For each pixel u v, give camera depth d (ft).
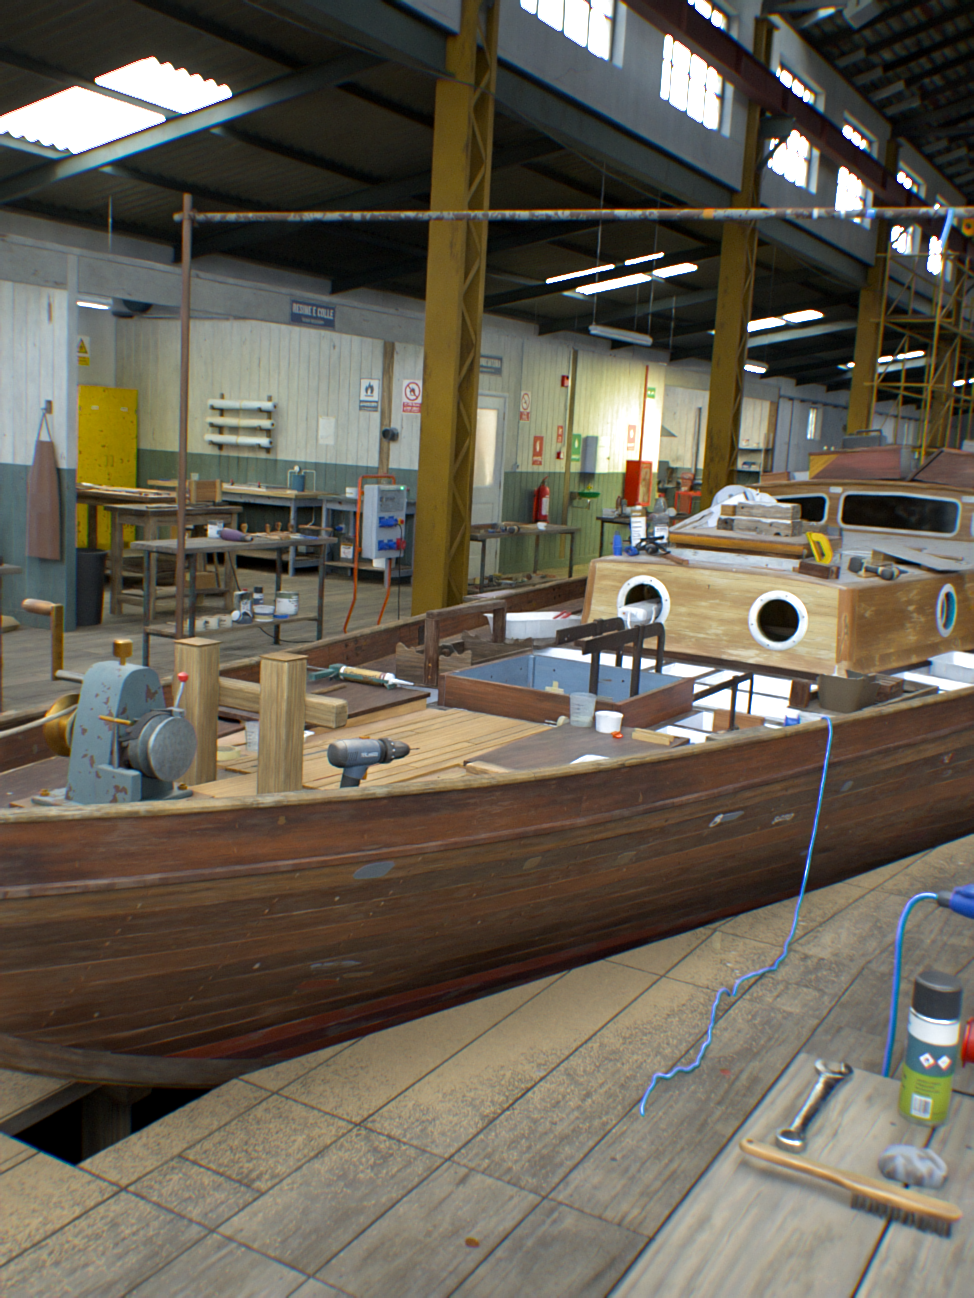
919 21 57.675
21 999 8.694
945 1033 5.771
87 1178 9.122
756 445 75.036
